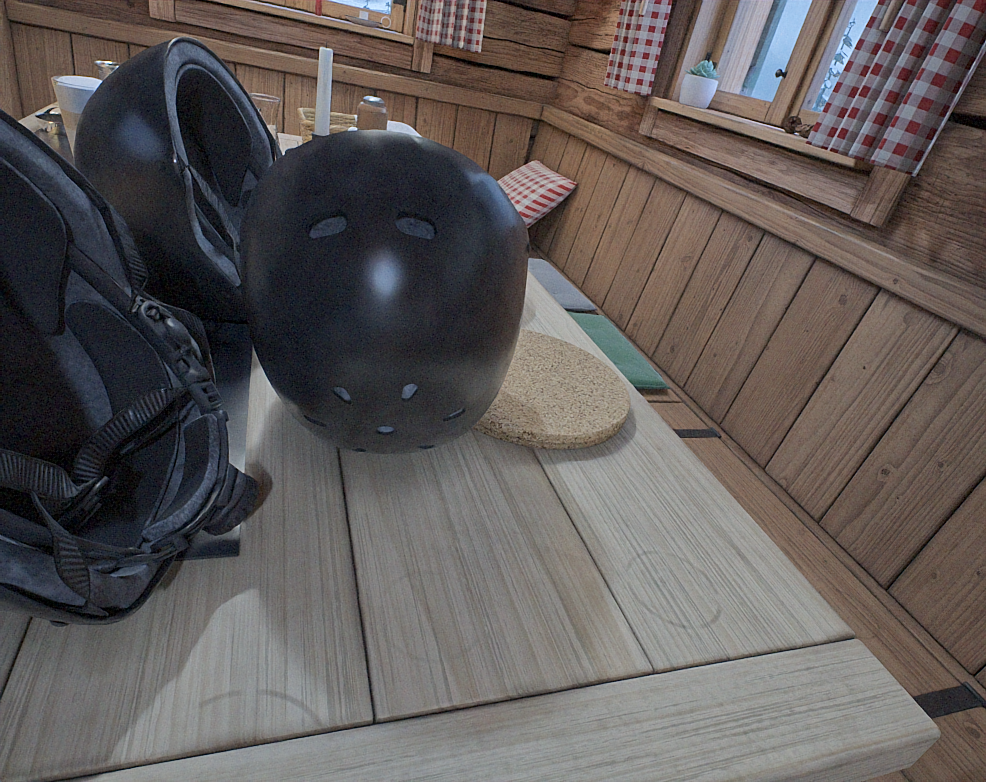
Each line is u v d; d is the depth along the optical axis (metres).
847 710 0.367
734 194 1.276
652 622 0.395
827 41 1.209
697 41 1.509
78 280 0.358
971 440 0.841
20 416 0.364
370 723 0.306
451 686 0.329
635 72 1.541
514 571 0.410
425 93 2.051
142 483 0.361
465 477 0.486
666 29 1.599
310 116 1.417
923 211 0.960
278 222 0.354
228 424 0.480
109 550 0.279
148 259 0.526
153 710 0.288
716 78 1.524
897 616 0.884
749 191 1.265
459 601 0.379
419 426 0.402
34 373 0.368
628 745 0.320
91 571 0.268
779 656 0.392
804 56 1.246
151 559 0.301
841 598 0.893
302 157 0.359
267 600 0.352
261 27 1.854
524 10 2.063
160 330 0.358
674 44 1.539
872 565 0.946
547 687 0.340
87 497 0.292
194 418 0.399
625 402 0.607
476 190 0.376
